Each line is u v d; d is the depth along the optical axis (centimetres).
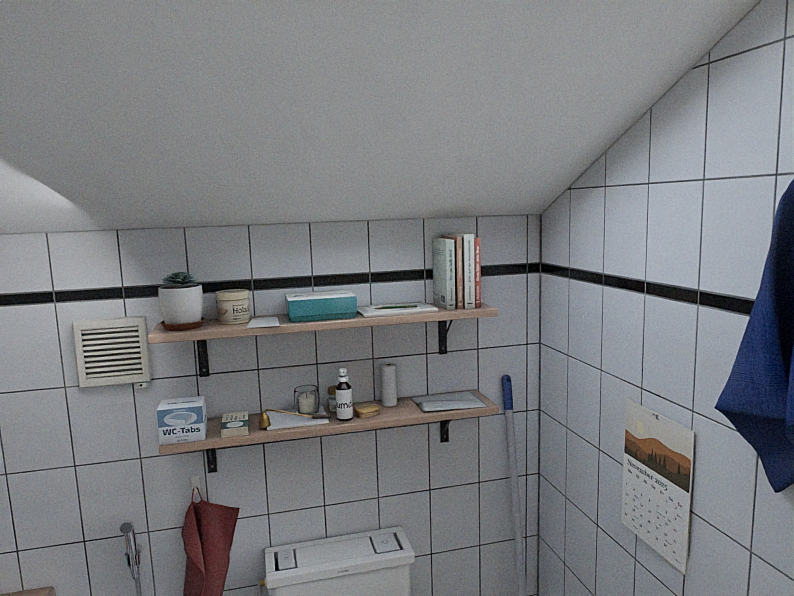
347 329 156.8
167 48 85.3
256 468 156.0
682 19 94.1
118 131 102.8
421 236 158.2
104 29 80.2
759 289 89.8
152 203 129.7
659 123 116.2
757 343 89.4
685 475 114.4
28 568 145.2
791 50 87.2
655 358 122.2
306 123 108.2
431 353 163.7
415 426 165.5
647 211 121.7
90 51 83.7
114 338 141.2
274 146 114.3
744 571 102.6
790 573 93.4
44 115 95.9
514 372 170.8
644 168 121.5
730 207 100.4
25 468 141.8
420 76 99.4
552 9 88.1
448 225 159.6
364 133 114.1
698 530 113.1
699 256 108.3
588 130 124.5
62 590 148.0
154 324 144.5
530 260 167.0
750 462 99.9
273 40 86.6
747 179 96.6
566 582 165.5
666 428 119.1
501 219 163.1
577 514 157.1
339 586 150.9
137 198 126.7
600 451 144.5
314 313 139.7
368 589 153.1
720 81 100.7
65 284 138.4
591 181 140.5
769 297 86.9
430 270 160.1
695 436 112.3
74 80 89.0
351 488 163.4
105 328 140.4
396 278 158.1
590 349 145.8
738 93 97.2
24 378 139.0
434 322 162.6
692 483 113.9
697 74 105.6
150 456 148.8
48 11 76.0
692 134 107.8
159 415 133.2
